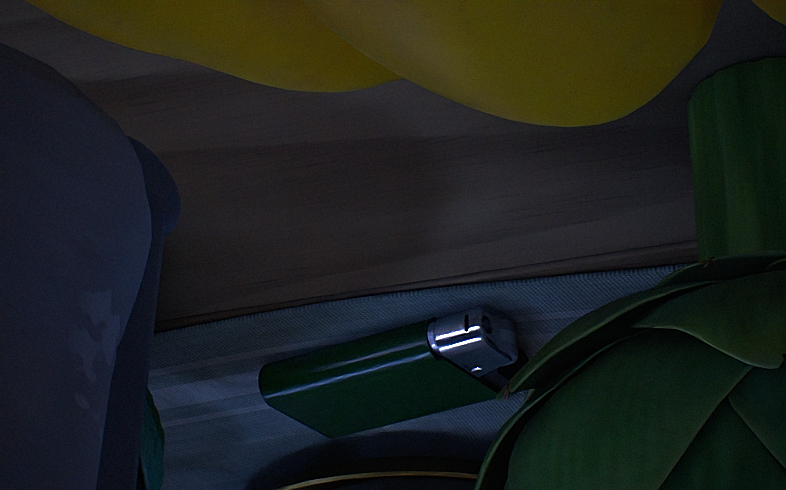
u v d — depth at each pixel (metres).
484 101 0.183
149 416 0.416
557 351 0.290
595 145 0.360
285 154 0.364
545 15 0.169
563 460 0.276
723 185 0.326
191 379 0.456
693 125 0.341
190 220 0.388
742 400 0.266
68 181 0.060
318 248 0.399
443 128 0.355
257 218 0.387
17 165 0.059
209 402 0.469
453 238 0.394
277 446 0.496
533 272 0.407
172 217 0.066
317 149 0.362
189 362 0.447
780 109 0.327
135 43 0.197
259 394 0.464
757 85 0.330
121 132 0.065
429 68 0.176
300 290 0.416
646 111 0.349
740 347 0.266
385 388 0.433
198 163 0.367
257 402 0.469
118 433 0.057
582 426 0.276
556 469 0.277
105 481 0.055
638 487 0.264
